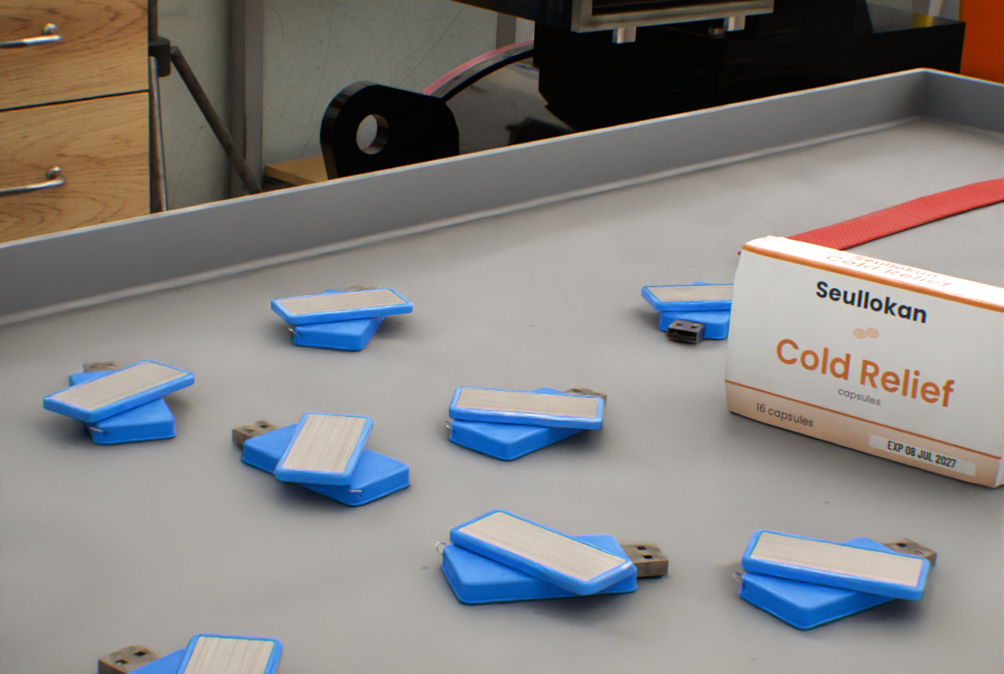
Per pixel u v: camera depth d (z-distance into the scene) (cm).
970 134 114.1
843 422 66.3
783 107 107.1
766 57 179.4
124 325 74.5
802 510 61.4
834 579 54.6
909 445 65.0
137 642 51.0
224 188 352.3
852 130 112.6
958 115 115.5
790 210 95.7
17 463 61.6
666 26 181.5
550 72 194.0
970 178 103.9
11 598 53.0
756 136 106.0
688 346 75.7
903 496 62.8
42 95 231.1
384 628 52.5
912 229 93.6
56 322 74.4
